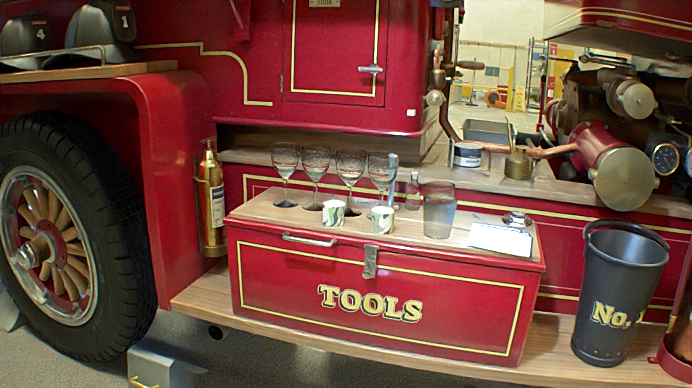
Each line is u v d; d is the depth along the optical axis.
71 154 1.347
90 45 1.218
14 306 1.852
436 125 1.807
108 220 1.368
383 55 1.237
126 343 1.543
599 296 1.016
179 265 1.358
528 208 1.262
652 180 1.038
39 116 1.406
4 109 1.759
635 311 0.981
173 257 1.324
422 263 1.064
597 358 1.051
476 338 1.080
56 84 1.221
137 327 1.524
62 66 1.389
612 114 1.456
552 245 1.270
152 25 1.409
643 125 1.425
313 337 1.200
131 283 1.431
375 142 1.487
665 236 1.159
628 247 1.124
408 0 1.181
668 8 0.927
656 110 1.214
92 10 1.213
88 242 1.440
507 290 1.024
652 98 1.044
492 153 1.656
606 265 0.986
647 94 1.044
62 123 1.402
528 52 11.907
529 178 1.333
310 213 1.206
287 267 1.171
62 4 1.498
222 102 1.414
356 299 1.140
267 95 1.365
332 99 1.314
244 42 1.338
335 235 1.112
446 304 1.077
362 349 1.167
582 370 1.052
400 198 1.362
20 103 1.710
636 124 1.432
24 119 1.399
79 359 1.702
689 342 0.950
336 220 1.119
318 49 1.283
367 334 1.162
